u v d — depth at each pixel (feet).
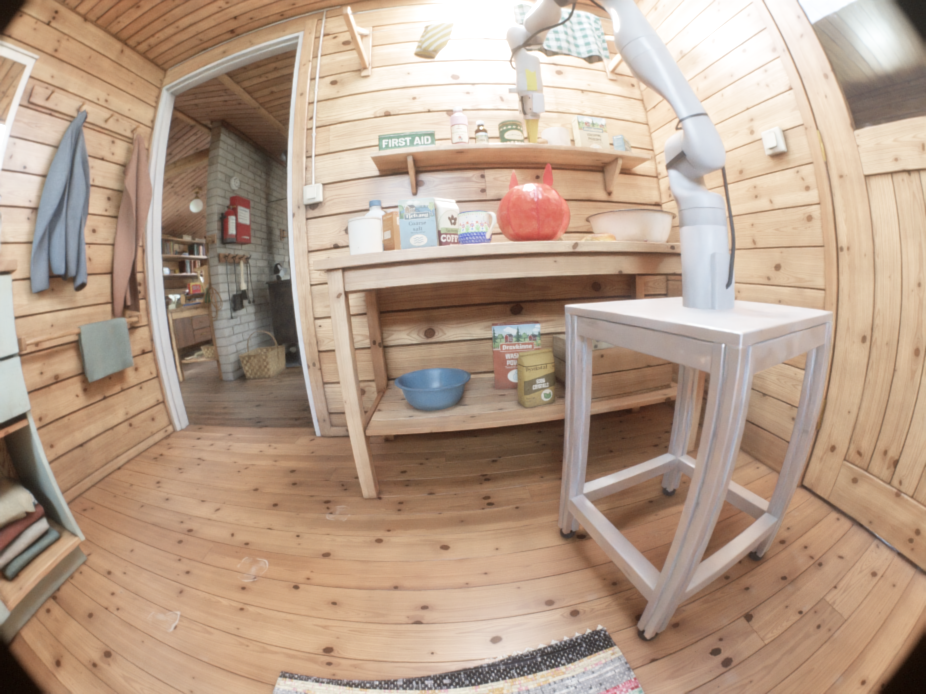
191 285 12.590
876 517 0.908
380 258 2.614
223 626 1.289
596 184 4.155
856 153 1.049
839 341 1.634
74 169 1.880
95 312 2.864
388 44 3.648
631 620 1.397
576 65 3.806
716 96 2.480
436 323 4.373
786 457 1.382
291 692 0.943
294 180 3.901
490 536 2.459
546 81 3.852
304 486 3.235
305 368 4.362
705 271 1.477
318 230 4.082
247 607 1.525
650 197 4.212
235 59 3.488
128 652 0.680
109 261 3.104
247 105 5.788
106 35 1.466
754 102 1.978
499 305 4.375
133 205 3.081
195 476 3.162
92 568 1.186
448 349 4.438
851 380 1.486
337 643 1.388
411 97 3.825
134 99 2.779
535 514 2.684
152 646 0.850
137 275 3.773
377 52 3.647
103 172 2.640
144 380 3.876
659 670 0.970
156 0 1.569
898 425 0.920
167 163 7.223
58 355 2.133
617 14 1.234
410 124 3.901
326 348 4.352
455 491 3.160
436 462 3.762
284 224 11.338
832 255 1.604
